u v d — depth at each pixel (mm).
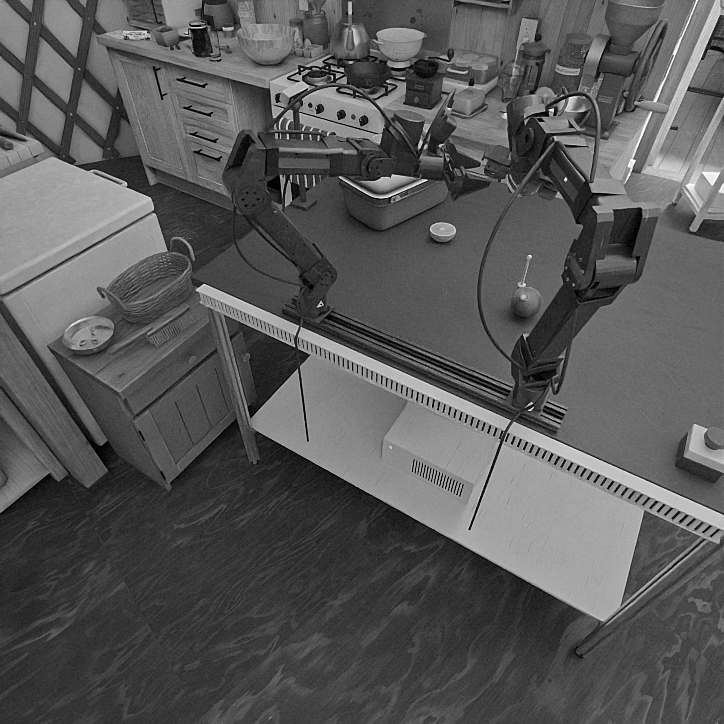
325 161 927
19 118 3339
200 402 1829
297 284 1115
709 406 1033
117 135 3672
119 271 1739
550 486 1675
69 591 1663
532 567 1494
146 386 1555
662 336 1172
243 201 891
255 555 1746
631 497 928
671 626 1596
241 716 1433
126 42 2737
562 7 2076
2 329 1358
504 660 1530
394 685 1486
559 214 1532
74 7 3086
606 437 980
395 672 1508
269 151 851
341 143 956
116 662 1524
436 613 1620
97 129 3601
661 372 1096
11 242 1538
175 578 1692
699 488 906
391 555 1747
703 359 1123
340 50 2440
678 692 1476
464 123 2025
